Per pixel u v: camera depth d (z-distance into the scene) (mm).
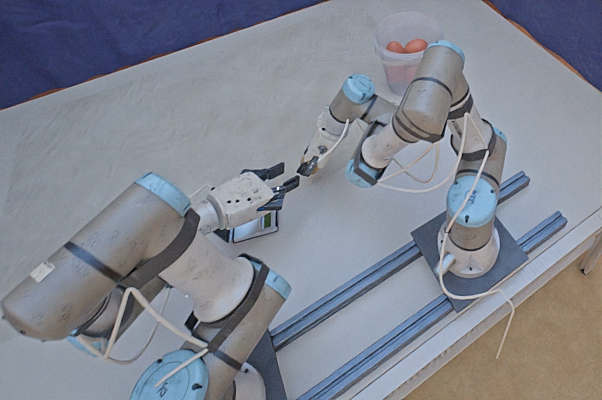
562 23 1252
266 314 606
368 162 712
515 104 1172
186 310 790
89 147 1084
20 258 869
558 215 890
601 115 1136
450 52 676
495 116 1140
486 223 688
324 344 745
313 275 834
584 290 1573
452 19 1485
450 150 1058
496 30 1432
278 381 677
